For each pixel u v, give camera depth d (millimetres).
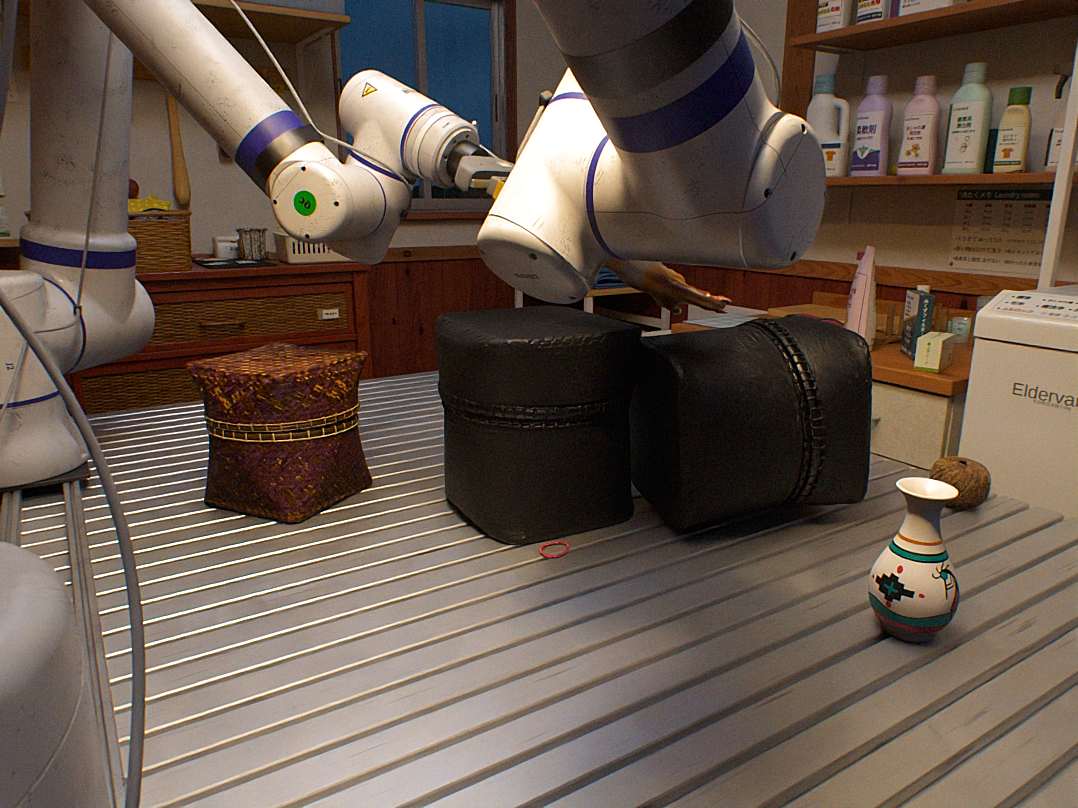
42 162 1129
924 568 724
